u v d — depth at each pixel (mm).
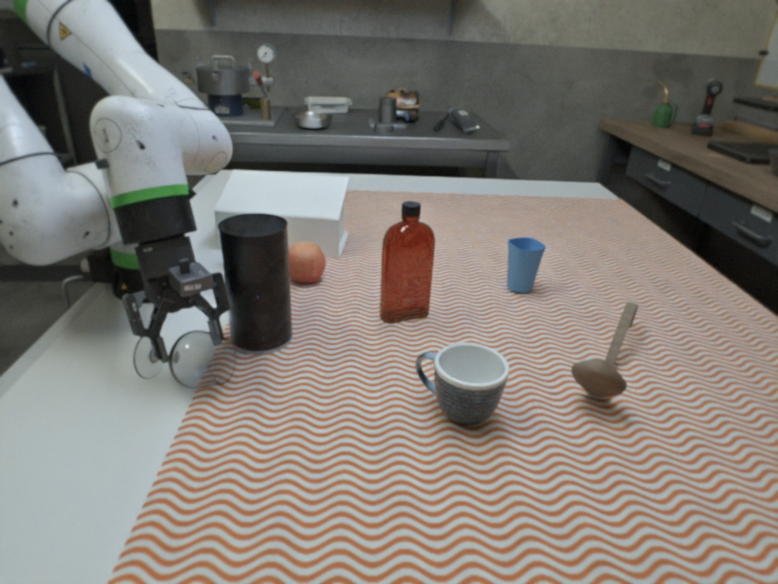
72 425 677
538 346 892
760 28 2366
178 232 708
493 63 2364
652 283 1133
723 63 2426
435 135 1915
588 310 1013
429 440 683
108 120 667
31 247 755
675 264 1231
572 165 2601
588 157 2588
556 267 1186
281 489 601
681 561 538
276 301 809
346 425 701
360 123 2064
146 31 4752
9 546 519
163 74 820
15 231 743
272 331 825
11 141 738
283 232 779
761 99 1821
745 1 2310
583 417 735
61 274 2769
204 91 1930
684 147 1944
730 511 597
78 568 503
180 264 667
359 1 2217
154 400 729
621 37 2348
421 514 579
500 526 569
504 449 674
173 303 739
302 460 642
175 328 895
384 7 2234
